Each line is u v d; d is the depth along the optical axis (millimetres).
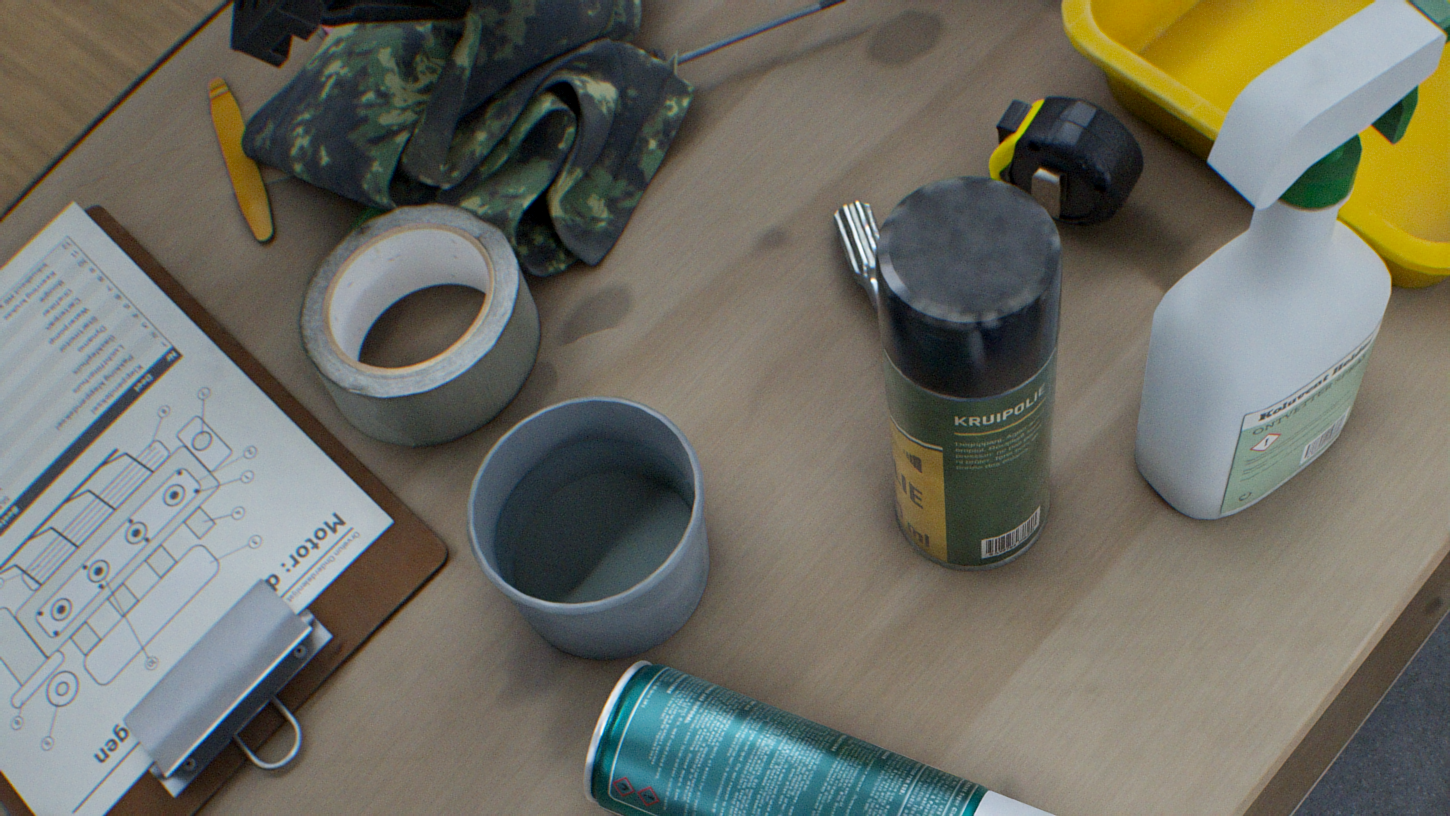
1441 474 827
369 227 805
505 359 804
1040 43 896
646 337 842
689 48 894
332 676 792
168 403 827
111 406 827
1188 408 733
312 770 779
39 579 800
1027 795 780
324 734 784
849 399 833
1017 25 899
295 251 857
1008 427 696
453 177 823
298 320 845
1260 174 595
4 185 923
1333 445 830
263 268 854
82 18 960
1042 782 782
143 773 774
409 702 788
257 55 701
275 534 807
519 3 801
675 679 733
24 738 777
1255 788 788
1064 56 894
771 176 869
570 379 835
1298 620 805
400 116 829
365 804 775
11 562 803
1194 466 770
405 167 815
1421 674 1702
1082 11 830
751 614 802
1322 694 796
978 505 751
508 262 799
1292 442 776
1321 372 728
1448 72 894
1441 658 1707
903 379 674
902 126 879
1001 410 681
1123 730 789
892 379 686
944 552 797
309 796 775
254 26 683
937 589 806
